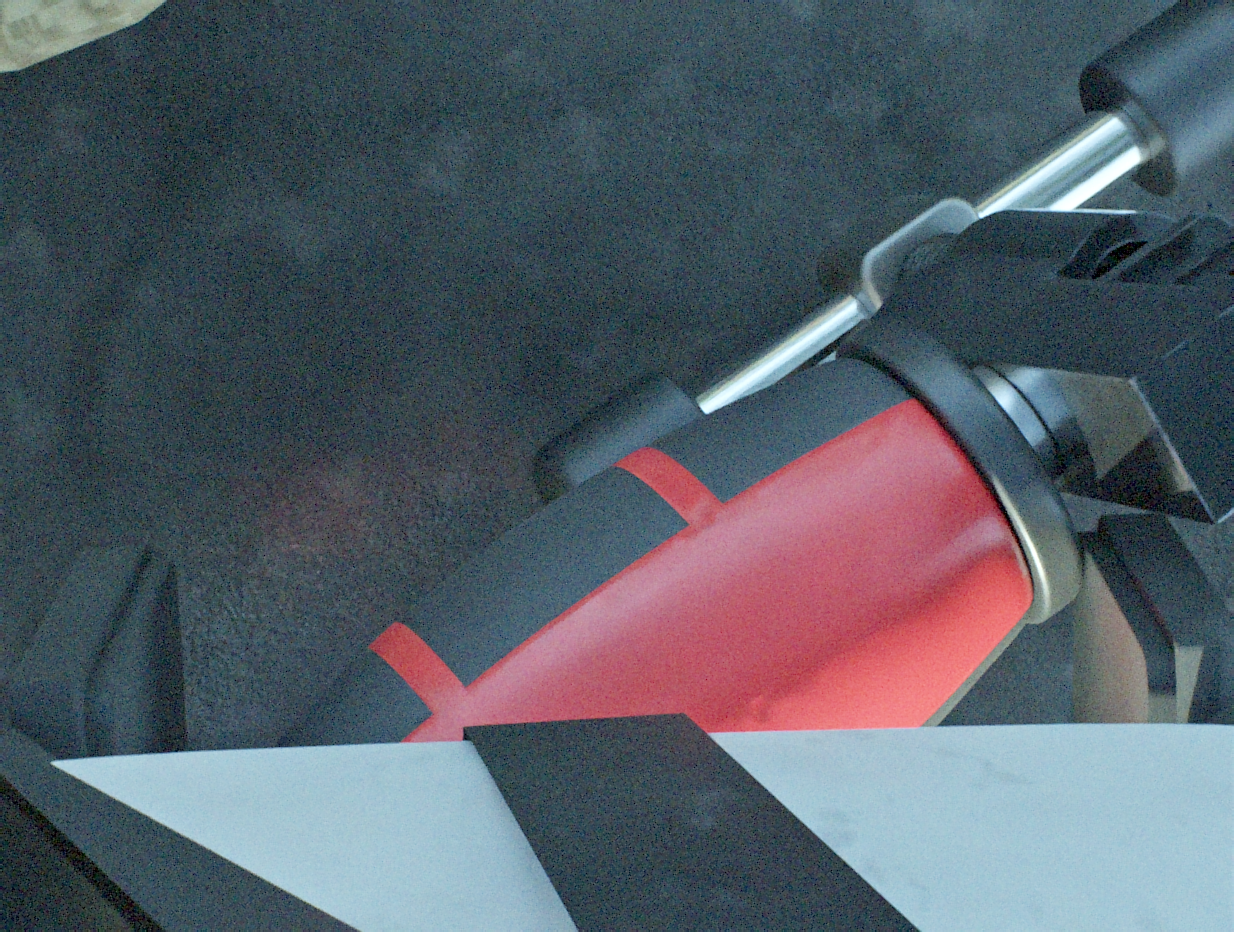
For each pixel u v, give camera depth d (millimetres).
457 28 358
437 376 364
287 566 365
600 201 363
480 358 364
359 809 186
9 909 79
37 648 242
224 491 363
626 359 366
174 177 357
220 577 365
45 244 357
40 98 355
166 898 74
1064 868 172
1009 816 181
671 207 364
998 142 367
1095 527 375
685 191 364
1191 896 168
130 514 363
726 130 363
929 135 366
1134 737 201
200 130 357
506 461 366
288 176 359
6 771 79
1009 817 181
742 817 169
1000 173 367
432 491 366
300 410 363
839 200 366
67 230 357
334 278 361
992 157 367
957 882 169
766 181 364
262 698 367
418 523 366
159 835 85
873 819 180
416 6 357
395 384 364
